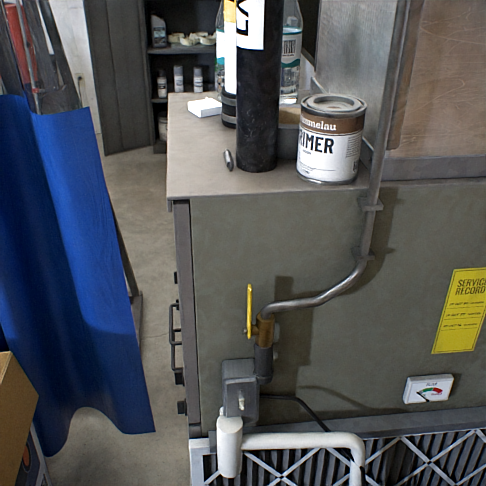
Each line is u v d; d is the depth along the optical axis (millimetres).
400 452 998
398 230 749
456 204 736
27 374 1530
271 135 721
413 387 909
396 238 756
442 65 649
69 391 1824
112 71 3605
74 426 1929
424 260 783
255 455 958
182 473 1771
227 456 852
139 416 1752
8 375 1308
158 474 1767
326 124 667
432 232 757
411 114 679
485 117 693
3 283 1362
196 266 743
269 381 814
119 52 3562
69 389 1822
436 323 854
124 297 1486
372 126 737
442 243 770
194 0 3975
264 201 700
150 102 3896
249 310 741
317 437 864
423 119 685
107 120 3744
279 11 641
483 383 946
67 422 1803
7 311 1404
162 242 3002
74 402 1866
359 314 825
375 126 726
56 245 1519
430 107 677
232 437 827
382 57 687
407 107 673
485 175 735
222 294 774
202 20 4056
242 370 824
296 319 816
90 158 1259
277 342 837
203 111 937
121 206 3364
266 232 726
